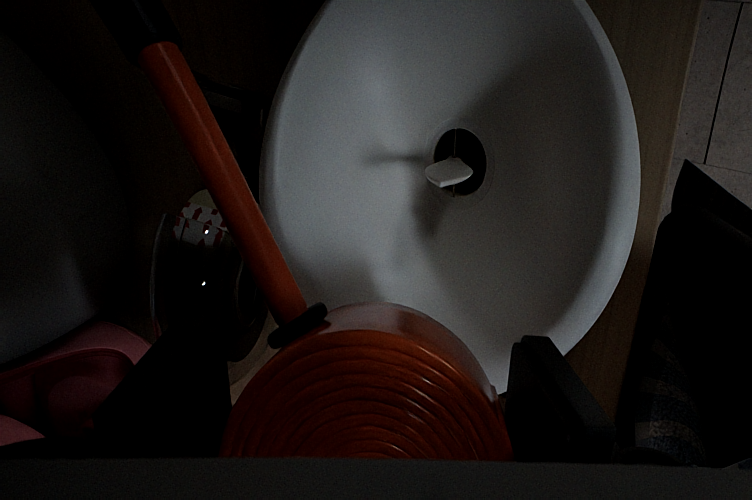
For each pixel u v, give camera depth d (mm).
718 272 308
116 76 216
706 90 797
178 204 238
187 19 204
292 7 199
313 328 90
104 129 225
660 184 223
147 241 248
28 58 216
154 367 75
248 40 205
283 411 86
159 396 71
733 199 358
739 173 851
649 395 288
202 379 86
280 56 207
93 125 225
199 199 194
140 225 244
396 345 84
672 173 861
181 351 81
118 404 65
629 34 197
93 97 220
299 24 202
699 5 191
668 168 220
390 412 88
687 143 837
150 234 246
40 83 214
